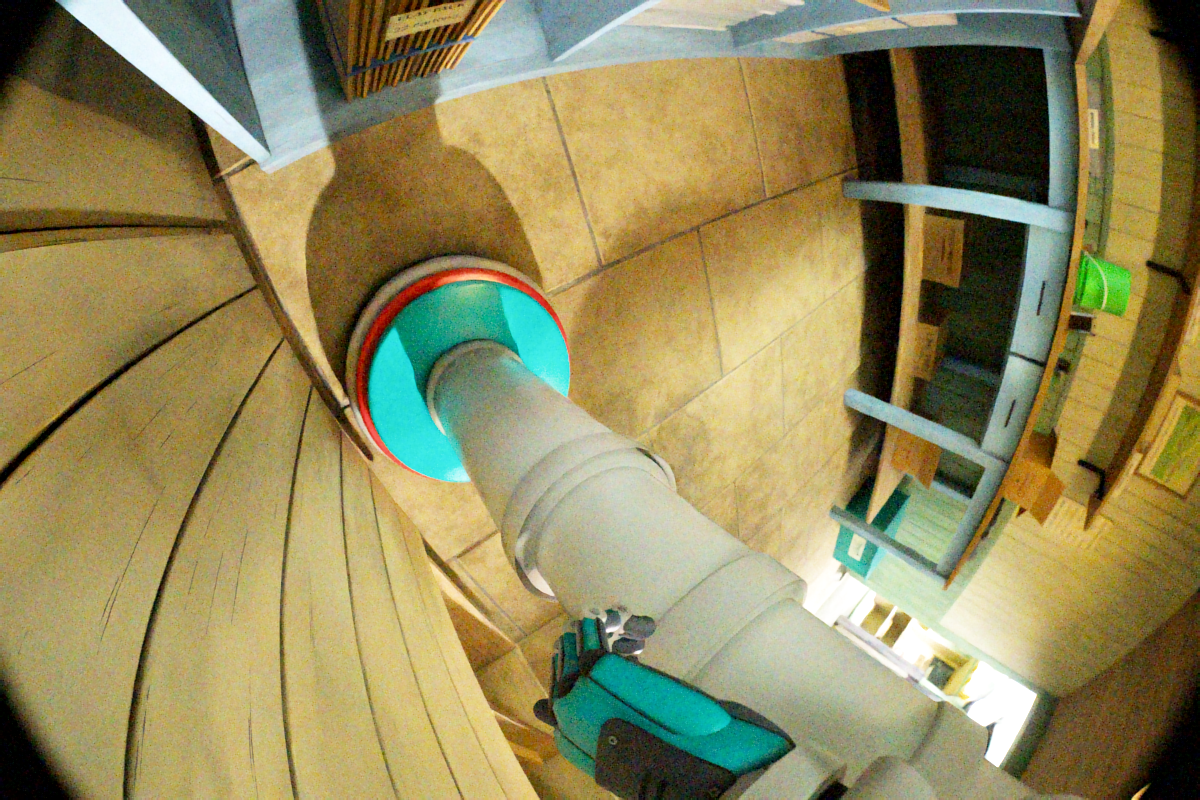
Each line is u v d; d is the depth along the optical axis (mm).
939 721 114
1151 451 763
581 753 95
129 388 131
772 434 1454
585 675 103
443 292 550
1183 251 441
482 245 700
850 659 163
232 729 89
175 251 227
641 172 817
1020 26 411
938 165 1206
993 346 1470
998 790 72
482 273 597
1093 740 632
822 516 2139
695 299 1020
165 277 202
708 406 1186
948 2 340
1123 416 898
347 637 240
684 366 1077
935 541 2250
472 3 299
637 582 228
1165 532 680
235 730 90
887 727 121
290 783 94
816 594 2838
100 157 119
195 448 180
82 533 69
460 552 892
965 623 2162
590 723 93
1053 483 1010
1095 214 772
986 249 1307
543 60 570
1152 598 712
